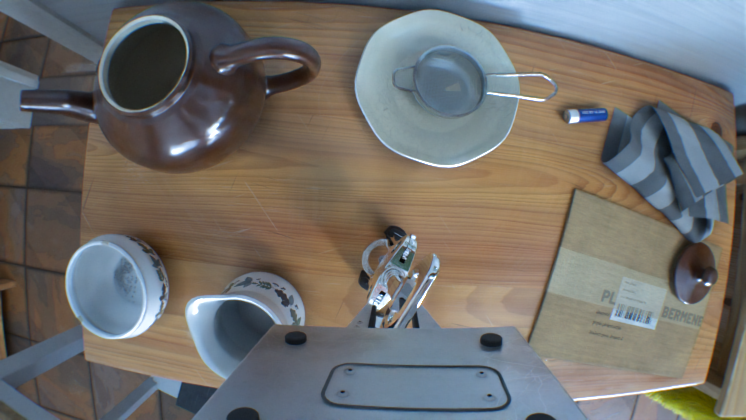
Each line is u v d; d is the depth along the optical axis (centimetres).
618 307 34.3
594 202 33.8
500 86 32.0
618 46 33.8
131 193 32.7
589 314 34.2
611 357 34.5
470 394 6.8
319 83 33.0
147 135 22.6
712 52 28.8
